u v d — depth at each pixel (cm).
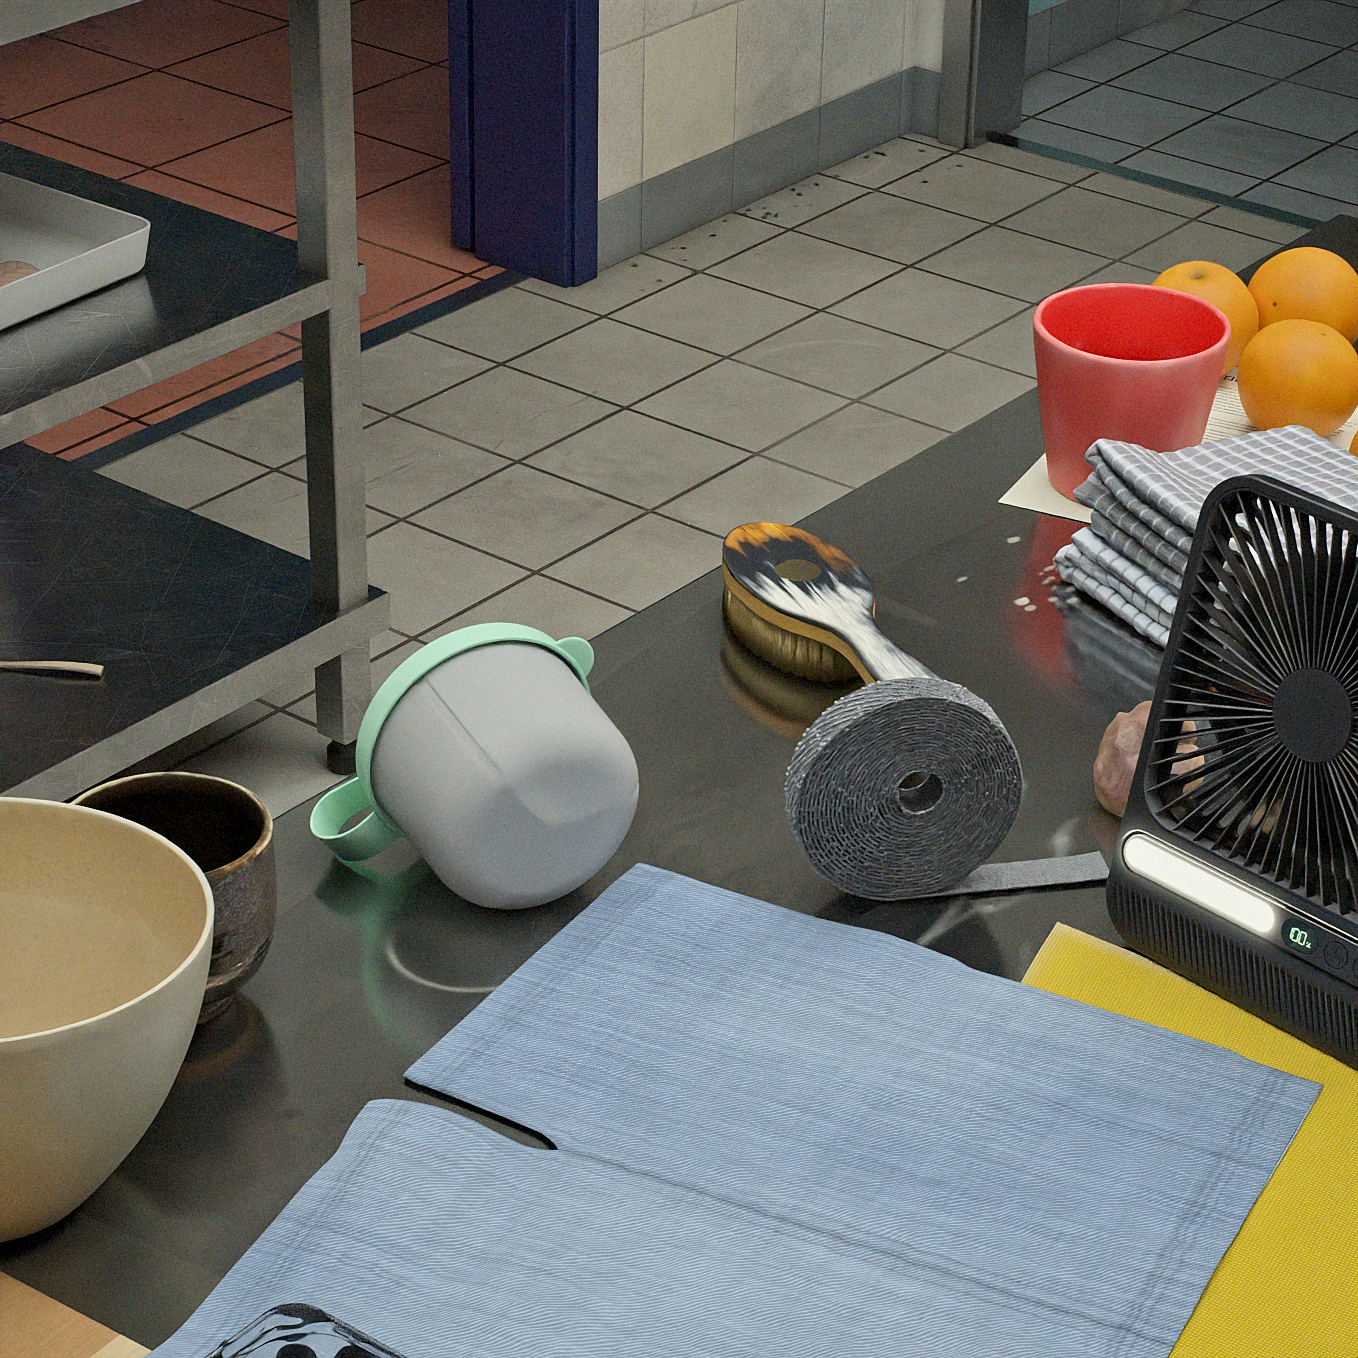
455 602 364.5
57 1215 125.5
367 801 151.2
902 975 142.7
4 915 133.4
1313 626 136.2
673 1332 122.5
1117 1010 141.2
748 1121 133.6
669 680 165.6
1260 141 495.5
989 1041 138.6
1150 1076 136.7
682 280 444.9
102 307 298.9
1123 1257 126.6
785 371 419.7
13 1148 119.5
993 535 180.1
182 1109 134.2
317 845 151.7
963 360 423.7
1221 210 470.8
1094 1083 136.2
